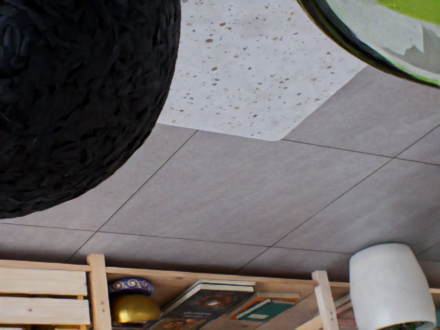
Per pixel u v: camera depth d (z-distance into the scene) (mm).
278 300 3077
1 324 2749
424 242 3012
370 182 2517
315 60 273
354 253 3003
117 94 130
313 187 2489
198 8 241
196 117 292
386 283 2865
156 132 2088
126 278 2717
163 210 2474
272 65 272
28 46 118
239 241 2756
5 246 2527
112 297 2745
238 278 2906
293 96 290
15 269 2527
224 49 260
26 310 2483
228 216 2577
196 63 264
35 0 117
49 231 2482
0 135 123
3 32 116
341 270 3134
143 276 2742
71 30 120
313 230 2768
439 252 3123
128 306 2652
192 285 2877
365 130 2237
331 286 3098
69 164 133
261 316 3173
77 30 120
